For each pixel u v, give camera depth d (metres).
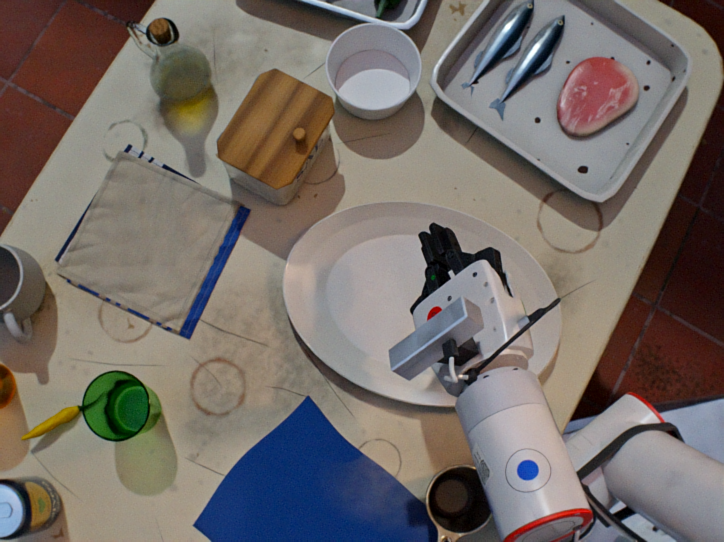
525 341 0.725
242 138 0.898
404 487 0.919
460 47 1.000
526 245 0.974
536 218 0.981
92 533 0.907
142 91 1.010
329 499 0.916
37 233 0.974
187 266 0.962
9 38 1.784
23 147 1.732
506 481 0.650
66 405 0.935
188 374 0.943
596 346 0.951
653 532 0.916
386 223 0.965
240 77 1.014
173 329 0.949
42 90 1.758
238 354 0.948
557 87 1.010
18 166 1.724
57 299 0.959
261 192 0.953
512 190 0.987
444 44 1.024
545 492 0.632
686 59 0.984
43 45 1.780
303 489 0.918
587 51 1.020
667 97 0.989
